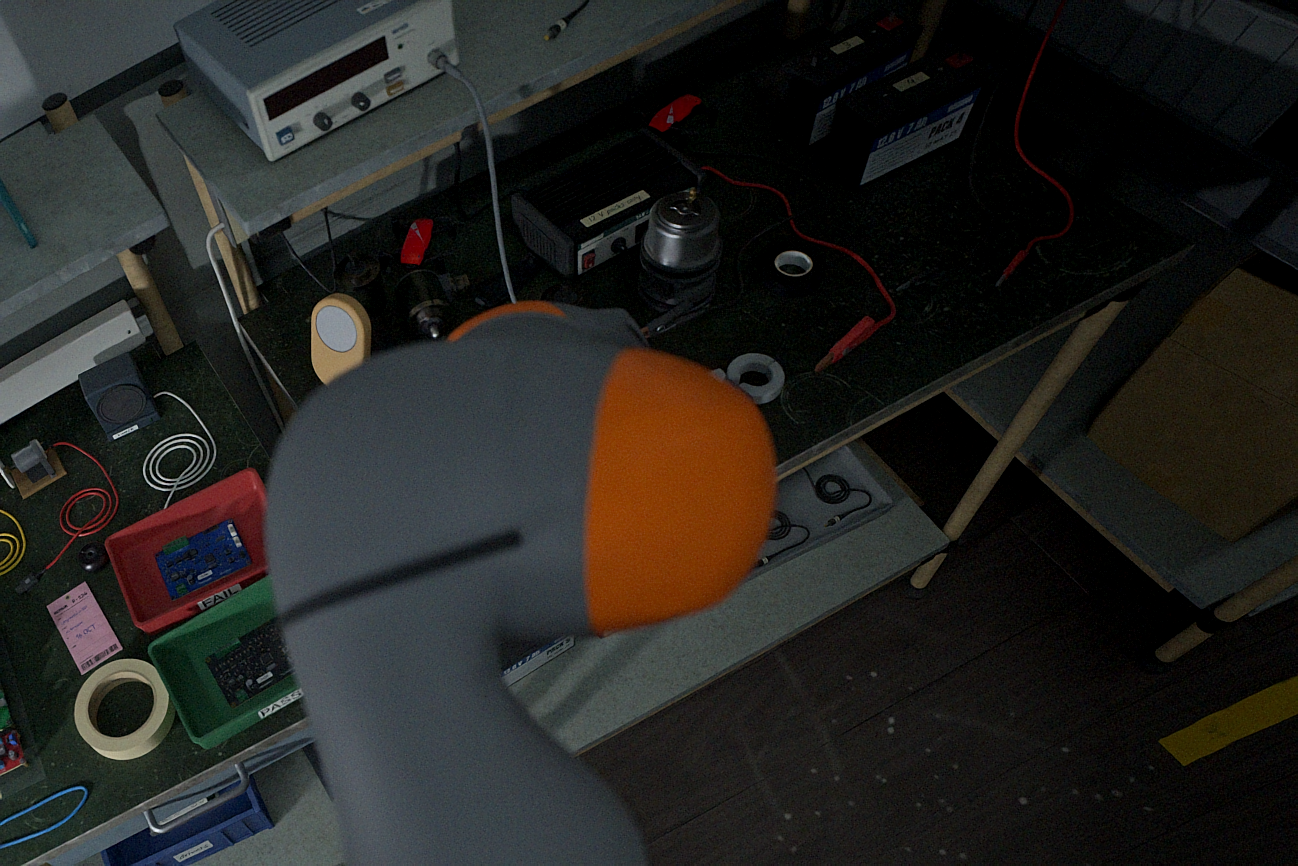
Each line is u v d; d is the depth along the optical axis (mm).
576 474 364
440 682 396
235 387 1463
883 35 1023
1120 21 1090
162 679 1053
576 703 1488
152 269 1236
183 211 1180
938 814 1417
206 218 1200
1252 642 1356
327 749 430
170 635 1072
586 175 1103
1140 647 1404
